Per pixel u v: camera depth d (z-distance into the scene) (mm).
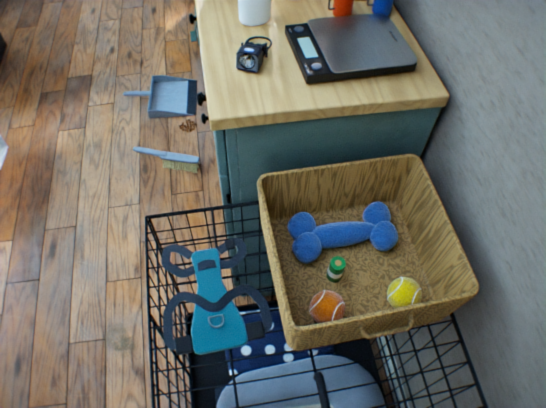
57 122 1968
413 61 790
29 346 1391
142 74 2154
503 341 736
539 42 560
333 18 863
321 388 714
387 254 892
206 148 1882
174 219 1681
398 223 934
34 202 1717
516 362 702
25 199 1724
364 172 866
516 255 678
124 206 1711
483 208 759
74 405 1292
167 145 1890
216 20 904
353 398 1168
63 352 1384
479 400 834
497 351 758
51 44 2307
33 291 1502
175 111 2000
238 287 844
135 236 1637
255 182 921
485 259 771
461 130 797
